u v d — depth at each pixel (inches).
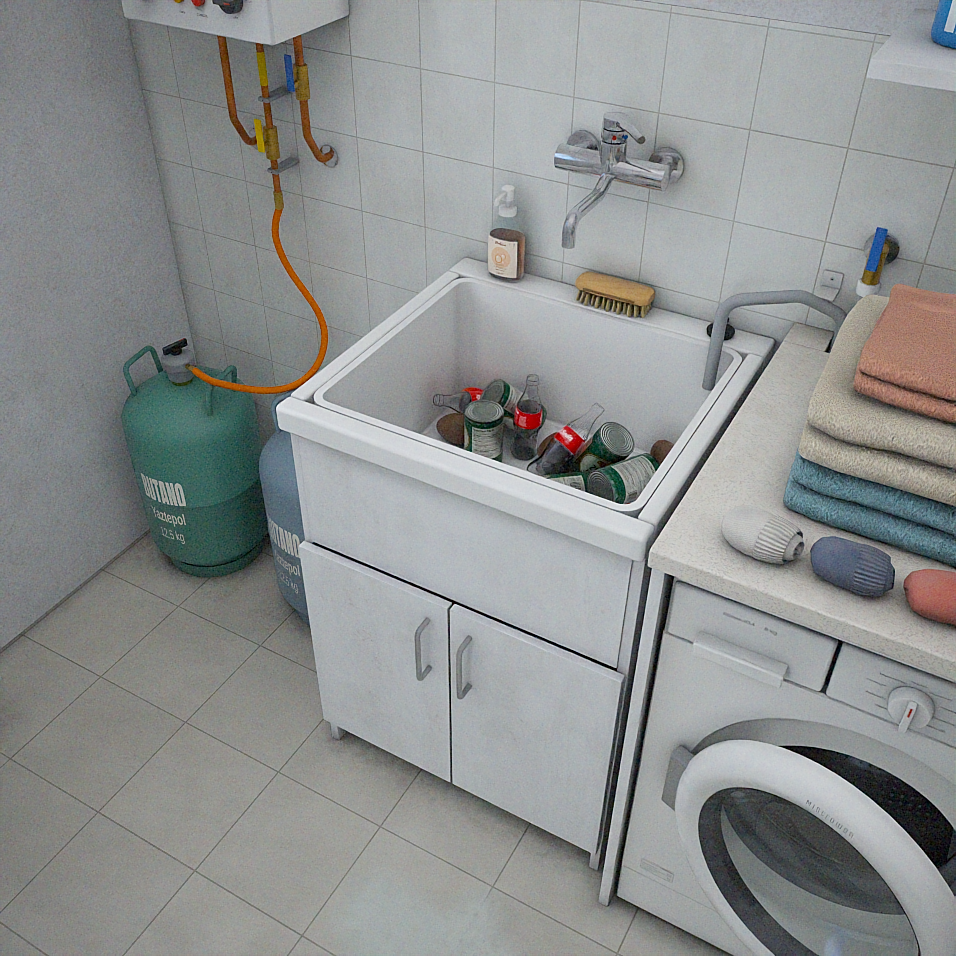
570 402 75.75
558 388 75.58
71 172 81.05
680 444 58.64
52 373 85.90
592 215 69.70
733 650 51.61
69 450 90.41
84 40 78.19
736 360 65.76
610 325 70.10
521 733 67.80
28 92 75.37
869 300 55.53
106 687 87.38
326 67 73.97
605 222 69.50
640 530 52.67
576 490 55.33
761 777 51.64
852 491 48.82
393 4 68.40
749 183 62.91
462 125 70.92
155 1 67.41
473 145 71.38
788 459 54.99
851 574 46.10
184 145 85.60
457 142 71.90
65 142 79.64
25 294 80.91
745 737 56.25
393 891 72.95
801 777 49.97
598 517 53.46
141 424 87.08
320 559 68.33
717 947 69.85
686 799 57.64
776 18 57.14
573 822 70.67
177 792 79.28
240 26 65.04
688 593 51.61
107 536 98.34
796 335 65.20
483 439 71.35
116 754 82.02
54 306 83.83
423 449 58.03
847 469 47.91
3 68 72.98
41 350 84.10
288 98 77.29
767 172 61.96
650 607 52.95
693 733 57.74
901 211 59.27
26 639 91.64
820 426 48.03
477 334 76.63
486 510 58.25
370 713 76.46
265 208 84.93
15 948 69.60
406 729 75.09
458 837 76.33
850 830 48.24
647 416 72.86
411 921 71.17
